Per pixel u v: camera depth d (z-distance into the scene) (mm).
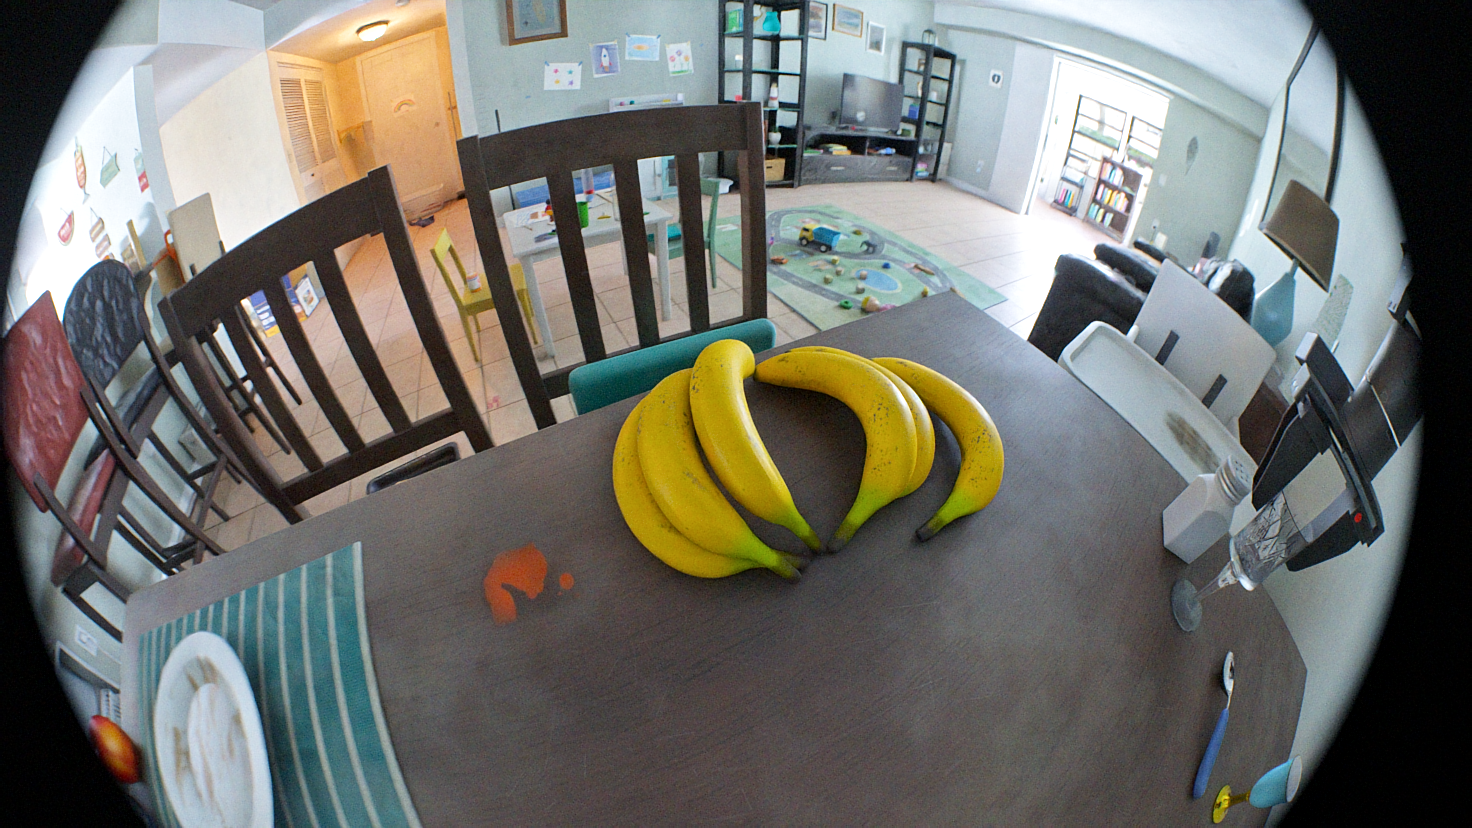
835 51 3075
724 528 193
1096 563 201
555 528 244
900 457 230
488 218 435
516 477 272
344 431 453
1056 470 267
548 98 2402
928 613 199
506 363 1571
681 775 141
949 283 2128
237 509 908
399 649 171
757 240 627
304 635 155
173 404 825
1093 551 209
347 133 2461
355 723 126
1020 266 2487
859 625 198
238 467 799
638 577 223
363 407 1375
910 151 3893
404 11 1654
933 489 264
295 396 1337
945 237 2753
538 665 179
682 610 209
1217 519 144
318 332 1878
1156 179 2044
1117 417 309
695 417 224
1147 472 253
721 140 519
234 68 750
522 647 186
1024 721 138
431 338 472
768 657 188
